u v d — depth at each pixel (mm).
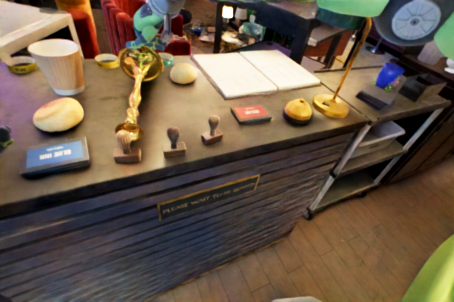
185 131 605
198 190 647
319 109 779
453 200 1945
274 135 654
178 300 1134
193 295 1159
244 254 1230
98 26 3286
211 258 1062
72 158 466
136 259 764
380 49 4742
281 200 963
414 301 292
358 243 1514
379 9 275
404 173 1808
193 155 550
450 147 1915
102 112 605
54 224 496
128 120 530
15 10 1122
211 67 853
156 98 688
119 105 637
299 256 1389
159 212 628
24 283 586
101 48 2837
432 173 2155
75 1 2619
